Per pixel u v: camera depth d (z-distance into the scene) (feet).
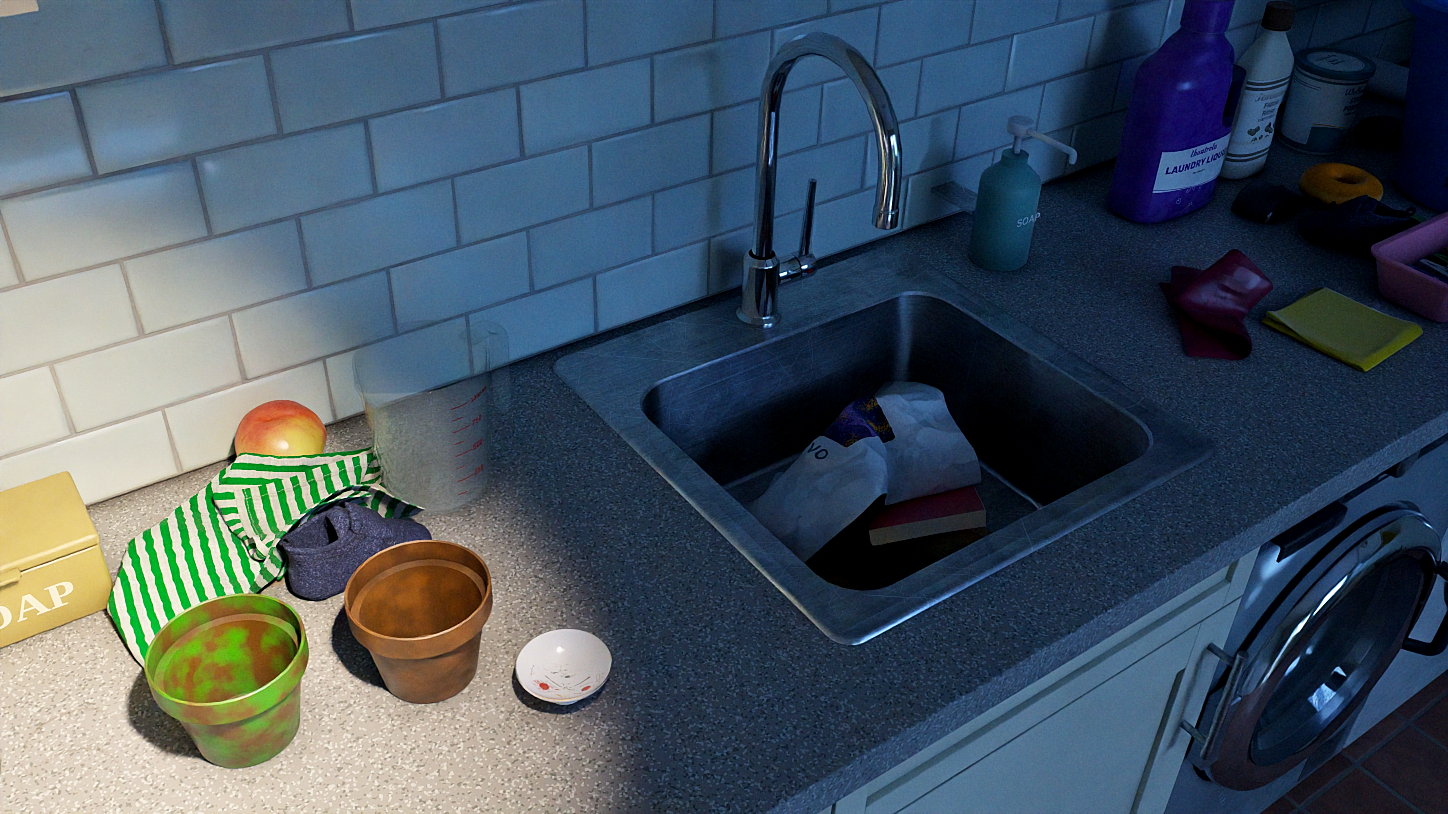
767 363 4.753
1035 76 5.427
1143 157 5.401
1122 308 4.984
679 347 4.659
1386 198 5.844
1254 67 5.644
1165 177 5.426
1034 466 4.840
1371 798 6.769
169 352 3.754
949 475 4.522
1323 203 5.668
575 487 4.006
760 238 4.617
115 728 3.192
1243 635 5.079
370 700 3.288
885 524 4.185
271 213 3.726
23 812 2.986
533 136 4.117
